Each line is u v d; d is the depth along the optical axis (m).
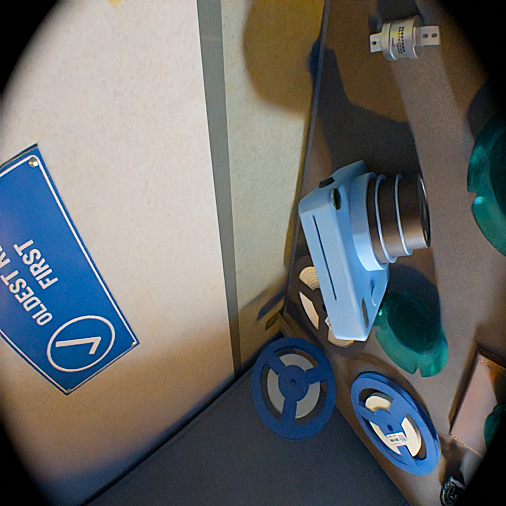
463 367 0.268
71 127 0.184
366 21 0.224
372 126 0.266
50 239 0.212
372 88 0.249
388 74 0.229
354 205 0.237
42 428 0.317
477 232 0.211
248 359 0.692
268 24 0.245
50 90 0.161
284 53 0.276
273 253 0.488
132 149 0.226
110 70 0.182
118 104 0.199
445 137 0.207
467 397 0.263
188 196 0.294
